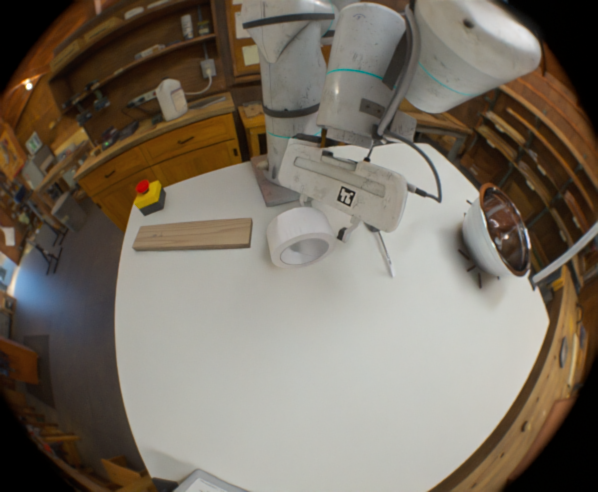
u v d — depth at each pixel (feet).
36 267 3.985
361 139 0.628
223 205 1.390
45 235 5.204
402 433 0.556
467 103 5.503
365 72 0.442
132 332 0.857
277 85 0.801
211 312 0.963
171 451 0.482
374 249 1.168
